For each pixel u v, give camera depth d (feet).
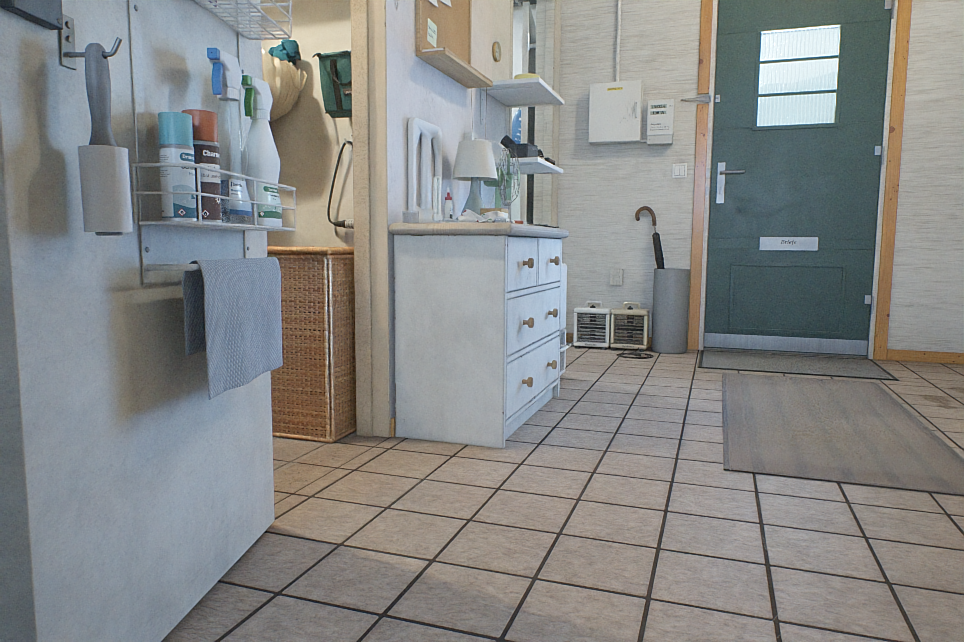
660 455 6.453
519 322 6.980
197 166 3.008
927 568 4.217
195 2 3.572
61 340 2.595
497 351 6.544
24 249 2.400
